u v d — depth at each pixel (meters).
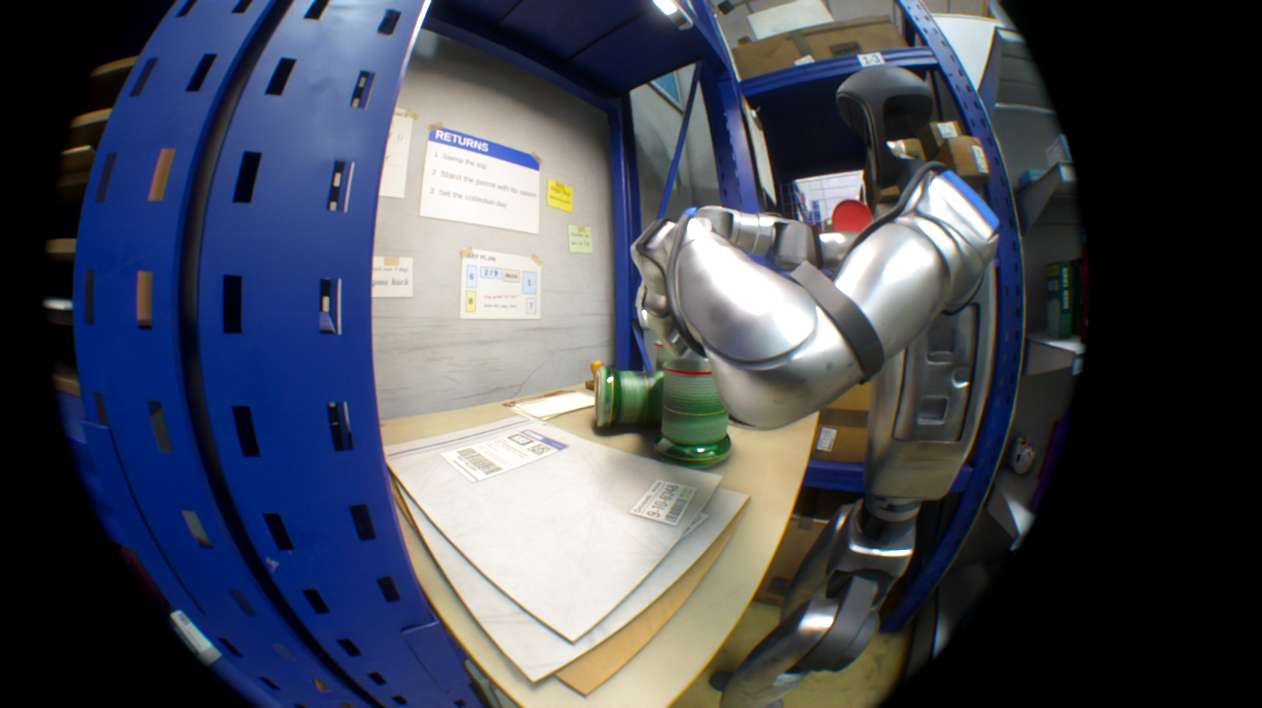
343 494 0.096
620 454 0.323
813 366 0.108
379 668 0.068
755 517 0.191
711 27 0.609
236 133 0.069
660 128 1.263
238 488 0.062
